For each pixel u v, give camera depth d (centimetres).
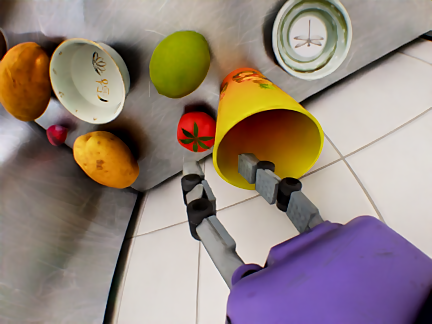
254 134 18.5
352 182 12.6
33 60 11.3
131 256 28.0
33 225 16.7
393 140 11.4
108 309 22.0
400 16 10.1
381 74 15.6
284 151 14.7
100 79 16.7
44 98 15.3
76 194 25.1
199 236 6.7
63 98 14.6
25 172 18.4
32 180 19.1
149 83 18.8
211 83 19.1
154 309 17.0
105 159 20.3
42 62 12.3
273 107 8.2
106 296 20.4
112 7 12.1
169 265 20.7
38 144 21.8
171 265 20.5
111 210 29.8
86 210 25.5
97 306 18.3
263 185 10.1
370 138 13.3
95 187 29.0
